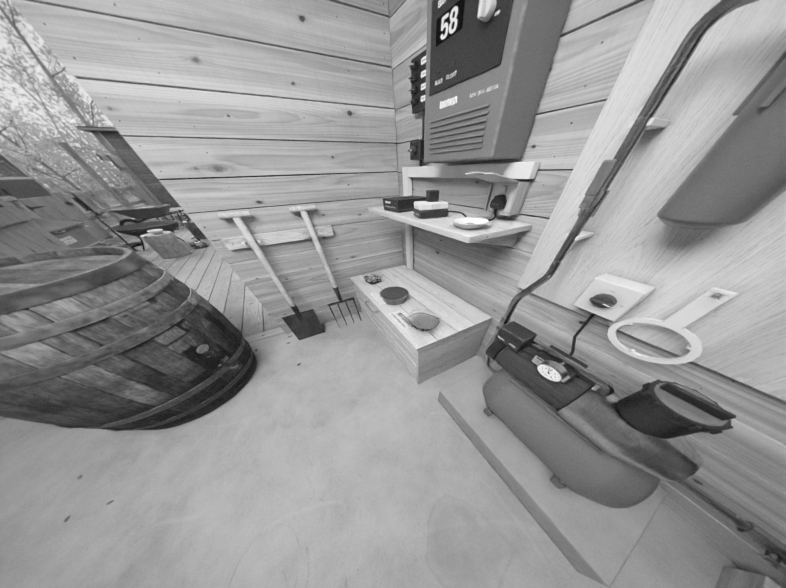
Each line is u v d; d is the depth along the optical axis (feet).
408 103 2.847
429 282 4.257
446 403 3.046
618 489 1.579
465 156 1.983
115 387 2.201
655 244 1.445
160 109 2.178
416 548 2.076
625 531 1.849
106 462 2.770
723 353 1.400
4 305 1.598
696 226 1.075
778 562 1.119
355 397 3.478
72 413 2.149
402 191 3.892
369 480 2.541
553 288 2.192
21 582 1.959
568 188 1.718
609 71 1.336
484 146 1.788
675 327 1.452
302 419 3.189
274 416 3.239
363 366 4.026
